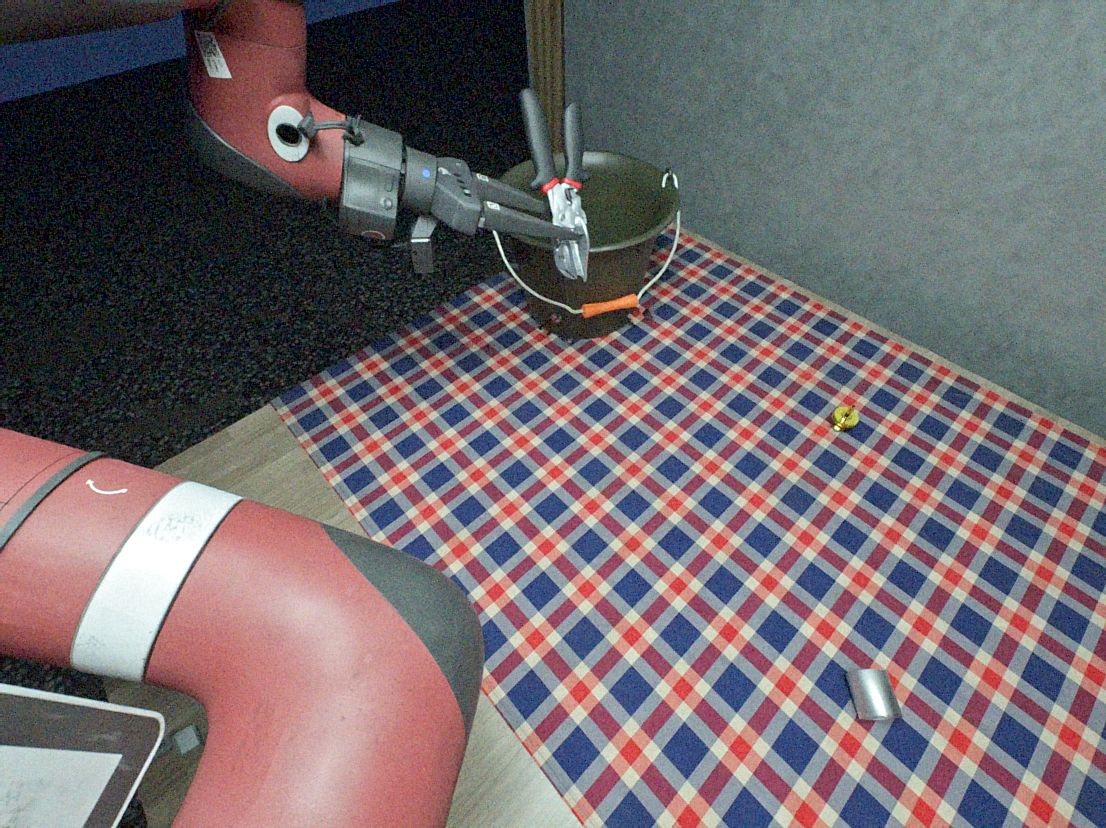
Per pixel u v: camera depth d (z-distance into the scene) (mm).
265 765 227
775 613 644
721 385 880
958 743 555
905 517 720
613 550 700
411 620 278
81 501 242
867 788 533
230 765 231
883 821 516
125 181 3006
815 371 895
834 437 807
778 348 932
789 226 1086
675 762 551
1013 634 622
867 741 558
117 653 239
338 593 270
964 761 545
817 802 527
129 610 236
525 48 4257
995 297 880
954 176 826
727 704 583
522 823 523
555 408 857
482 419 847
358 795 227
